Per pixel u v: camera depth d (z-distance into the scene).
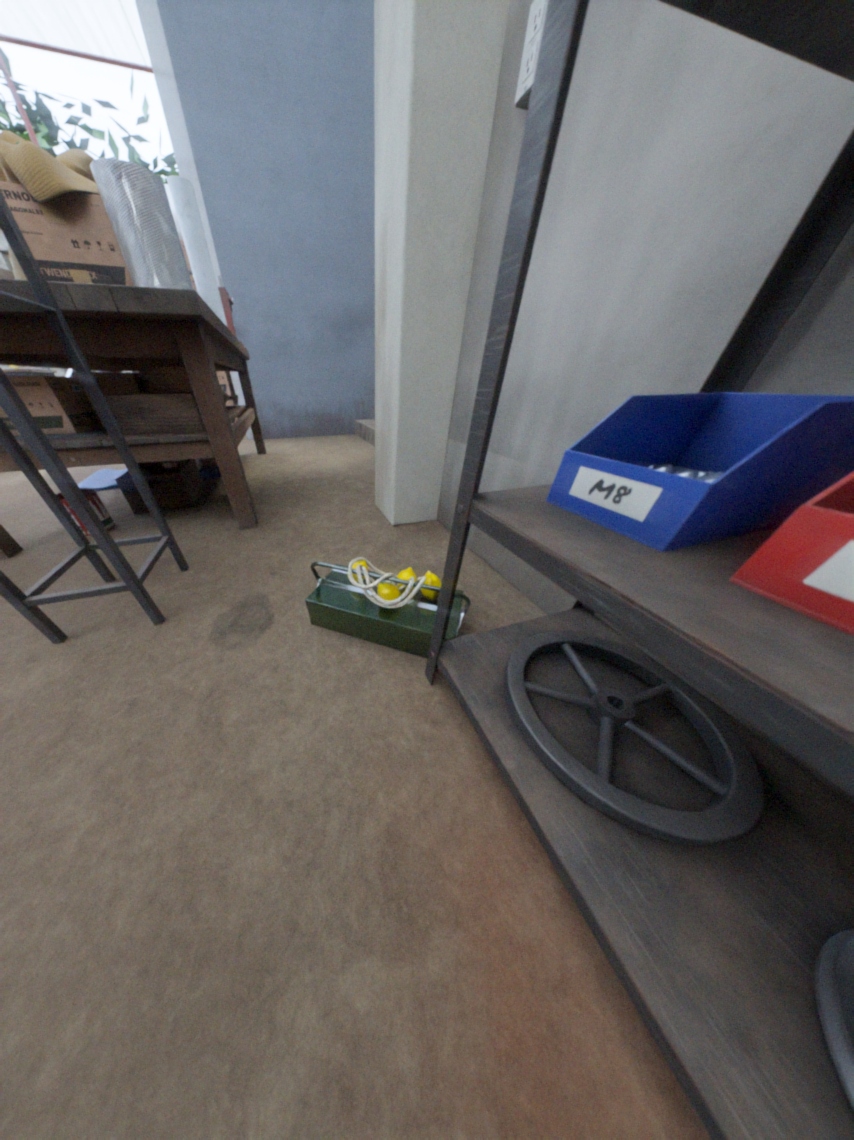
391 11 0.697
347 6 2.106
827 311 0.349
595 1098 0.282
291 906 0.387
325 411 3.601
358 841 0.441
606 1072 0.292
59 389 1.048
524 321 0.757
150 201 0.751
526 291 0.736
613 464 0.297
